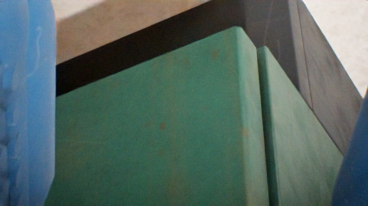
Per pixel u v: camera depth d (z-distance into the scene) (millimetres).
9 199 74
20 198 76
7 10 63
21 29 65
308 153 333
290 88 345
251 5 417
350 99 457
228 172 269
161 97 313
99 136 317
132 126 311
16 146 70
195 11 439
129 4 443
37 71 70
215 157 277
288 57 377
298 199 297
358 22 451
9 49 64
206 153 281
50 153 79
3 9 63
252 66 313
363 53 468
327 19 449
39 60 69
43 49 69
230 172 269
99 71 449
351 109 449
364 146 76
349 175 79
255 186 266
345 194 80
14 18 64
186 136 292
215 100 296
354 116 449
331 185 348
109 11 447
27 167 75
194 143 287
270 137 299
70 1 442
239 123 282
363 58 471
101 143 314
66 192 305
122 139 309
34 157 76
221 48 314
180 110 303
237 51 309
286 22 394
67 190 306
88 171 307
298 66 373
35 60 69
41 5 69
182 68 319
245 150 273
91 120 327
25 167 75
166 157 290
